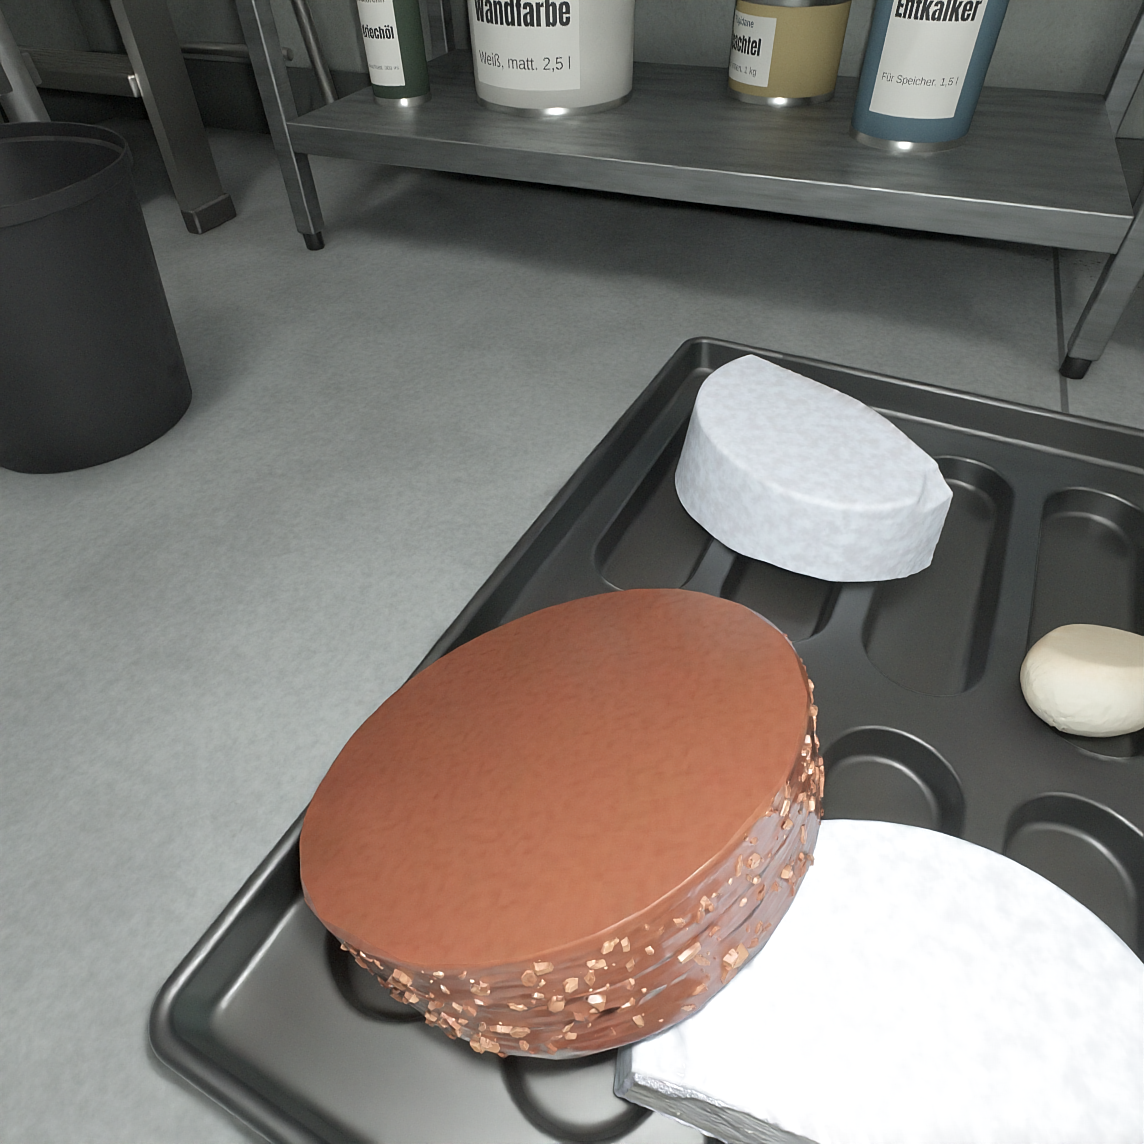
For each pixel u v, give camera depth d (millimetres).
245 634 485
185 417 665
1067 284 812
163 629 490
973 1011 247
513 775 283
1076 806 373
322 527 557
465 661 376
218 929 308
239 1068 286
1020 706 409
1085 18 795
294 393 689
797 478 454
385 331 769
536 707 318
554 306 801
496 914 227
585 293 821
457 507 570
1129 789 373
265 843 386
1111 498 533
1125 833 363
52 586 520
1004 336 736
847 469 459
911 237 909
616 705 299
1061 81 835
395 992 260
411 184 1078
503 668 357
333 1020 309
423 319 786
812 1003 252
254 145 1225
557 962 211
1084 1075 234
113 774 415
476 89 851
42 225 491
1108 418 635
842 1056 241
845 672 427
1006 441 577
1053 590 496
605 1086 308
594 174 722
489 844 255
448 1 1016
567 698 316
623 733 282
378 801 298
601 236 931
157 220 1000
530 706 320
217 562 533
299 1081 294
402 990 248
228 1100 267
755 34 786
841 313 776
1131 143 842
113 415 597
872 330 750
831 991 254
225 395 689
